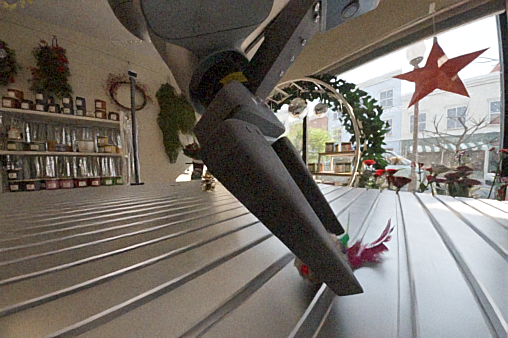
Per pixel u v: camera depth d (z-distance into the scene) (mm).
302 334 79
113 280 106
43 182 1020
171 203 345
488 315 73
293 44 95
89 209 295
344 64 1175
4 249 134
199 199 386
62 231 185
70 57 1224
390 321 73
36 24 1046
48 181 992
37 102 925
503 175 624
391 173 667
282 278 111
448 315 71
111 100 1431
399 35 874
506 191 617
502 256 121
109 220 231
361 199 363
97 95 1385
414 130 2999
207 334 71
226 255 143
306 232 68
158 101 1736
